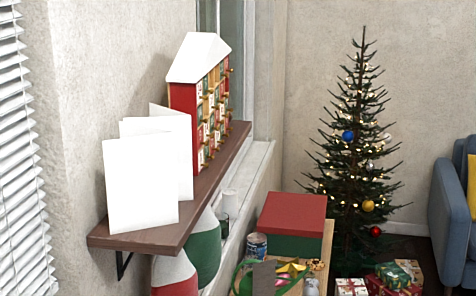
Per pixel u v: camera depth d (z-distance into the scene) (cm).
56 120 93.3
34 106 93.2
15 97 88.3
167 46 142.1
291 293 237.7
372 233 325.7
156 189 106.0
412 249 380.9
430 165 379.7
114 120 114.1
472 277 310.3
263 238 257.1
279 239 261.3
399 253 376.2
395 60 360.5
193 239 156.9
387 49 359.1
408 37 354.2
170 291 135.4
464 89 358.6
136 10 120.9
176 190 107.6
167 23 140.8
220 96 146.3
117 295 122.7
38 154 96.2
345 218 351.5
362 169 338.5
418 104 367.3
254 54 318.0
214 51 134.6
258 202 306.2
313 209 276.0
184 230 107.2
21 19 88.3
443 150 374.5
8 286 89.1
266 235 261.7
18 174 91.1
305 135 389.2
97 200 109.2
